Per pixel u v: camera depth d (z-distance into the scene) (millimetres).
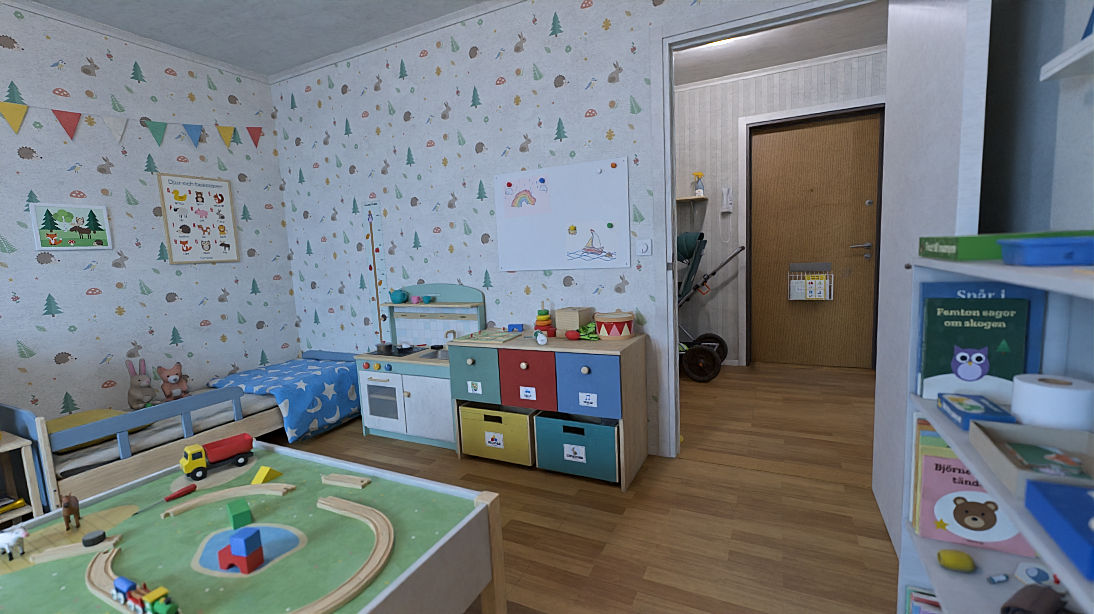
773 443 2521
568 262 2529
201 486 1378
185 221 2947
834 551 1633
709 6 2076
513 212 2643
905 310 1507
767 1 1965
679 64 3546
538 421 2251
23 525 1079
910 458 1141
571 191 2469
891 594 1426
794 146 3840
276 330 3500
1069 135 1031
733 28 2052
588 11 2320
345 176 3216
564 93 2431
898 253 1601
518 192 2612
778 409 3020
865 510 1867
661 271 2309
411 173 2953
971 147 1056
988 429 834
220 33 2727
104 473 2000
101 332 2593
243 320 3283
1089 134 964
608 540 1757
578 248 2492
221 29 2682
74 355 2494
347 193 3228
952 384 1051
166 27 2629
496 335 2507
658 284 2324
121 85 2663
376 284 3212
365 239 3205
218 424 2427
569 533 1813
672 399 2378
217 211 3114
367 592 906
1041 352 1010
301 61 3162
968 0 1028
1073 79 1018
